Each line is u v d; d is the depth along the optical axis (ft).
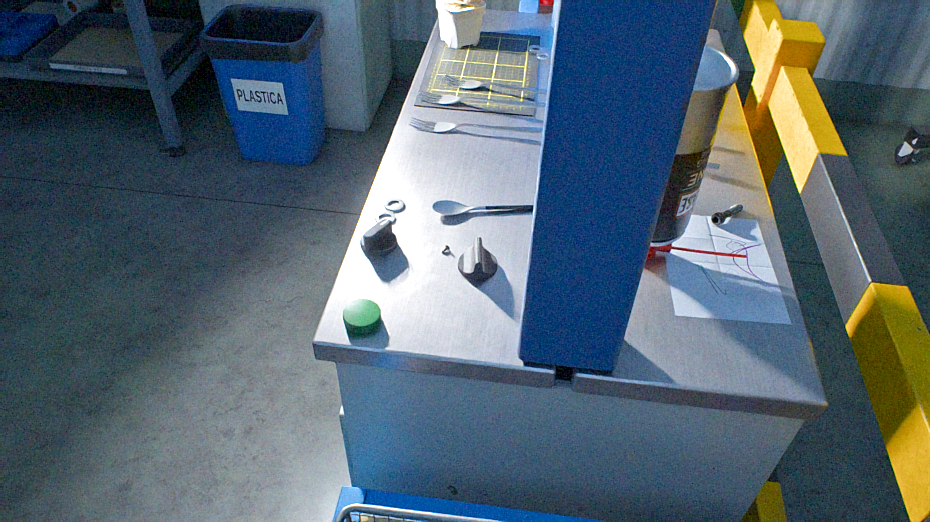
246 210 6.942
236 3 7.149
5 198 6.971
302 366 5.553
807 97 3.282
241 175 7.359
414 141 3.225
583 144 1.694
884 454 5.115
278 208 6.979
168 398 5.289
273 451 4.990
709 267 2.663
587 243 1.906
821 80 8.265
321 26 6.919
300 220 6.855
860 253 2.478
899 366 2.130
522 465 2.718
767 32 3.799
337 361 2.388
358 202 7.086
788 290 2.586
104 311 5.909
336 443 5.055
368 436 2.719
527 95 3.546
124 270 6.275
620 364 2.308
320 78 7.296
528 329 2.175
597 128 1.658
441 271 2.604
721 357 2.342
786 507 4.788
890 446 2.127
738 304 2.524
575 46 1.526
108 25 8.086
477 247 2.576
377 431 2.686
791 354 2.361
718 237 2.793
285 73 6.688
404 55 8.755
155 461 4.898
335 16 7.111
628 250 1.904
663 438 2.476
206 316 5.905
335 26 7.186
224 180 7.288
